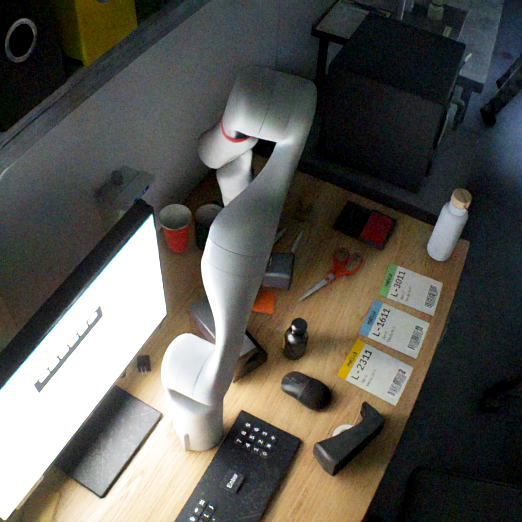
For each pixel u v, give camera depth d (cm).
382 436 103.8
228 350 79.9
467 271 218.8
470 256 224.0
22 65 40.5
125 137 114.5
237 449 102.7
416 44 149.9
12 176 88.7
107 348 95.0
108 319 91.3
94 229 117.3
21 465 82.5
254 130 70.8
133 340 103.6
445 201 150.9
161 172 134.3
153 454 104.3
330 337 120.7
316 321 123.8
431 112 133.2
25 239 97.8
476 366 188.6
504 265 219.4
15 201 91.6
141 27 52.6
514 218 237.3
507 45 346.0
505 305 205.6
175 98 126.5
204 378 81.3
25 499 88.0
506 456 162.5
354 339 120.0
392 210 145.5
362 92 141.9
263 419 108.5
